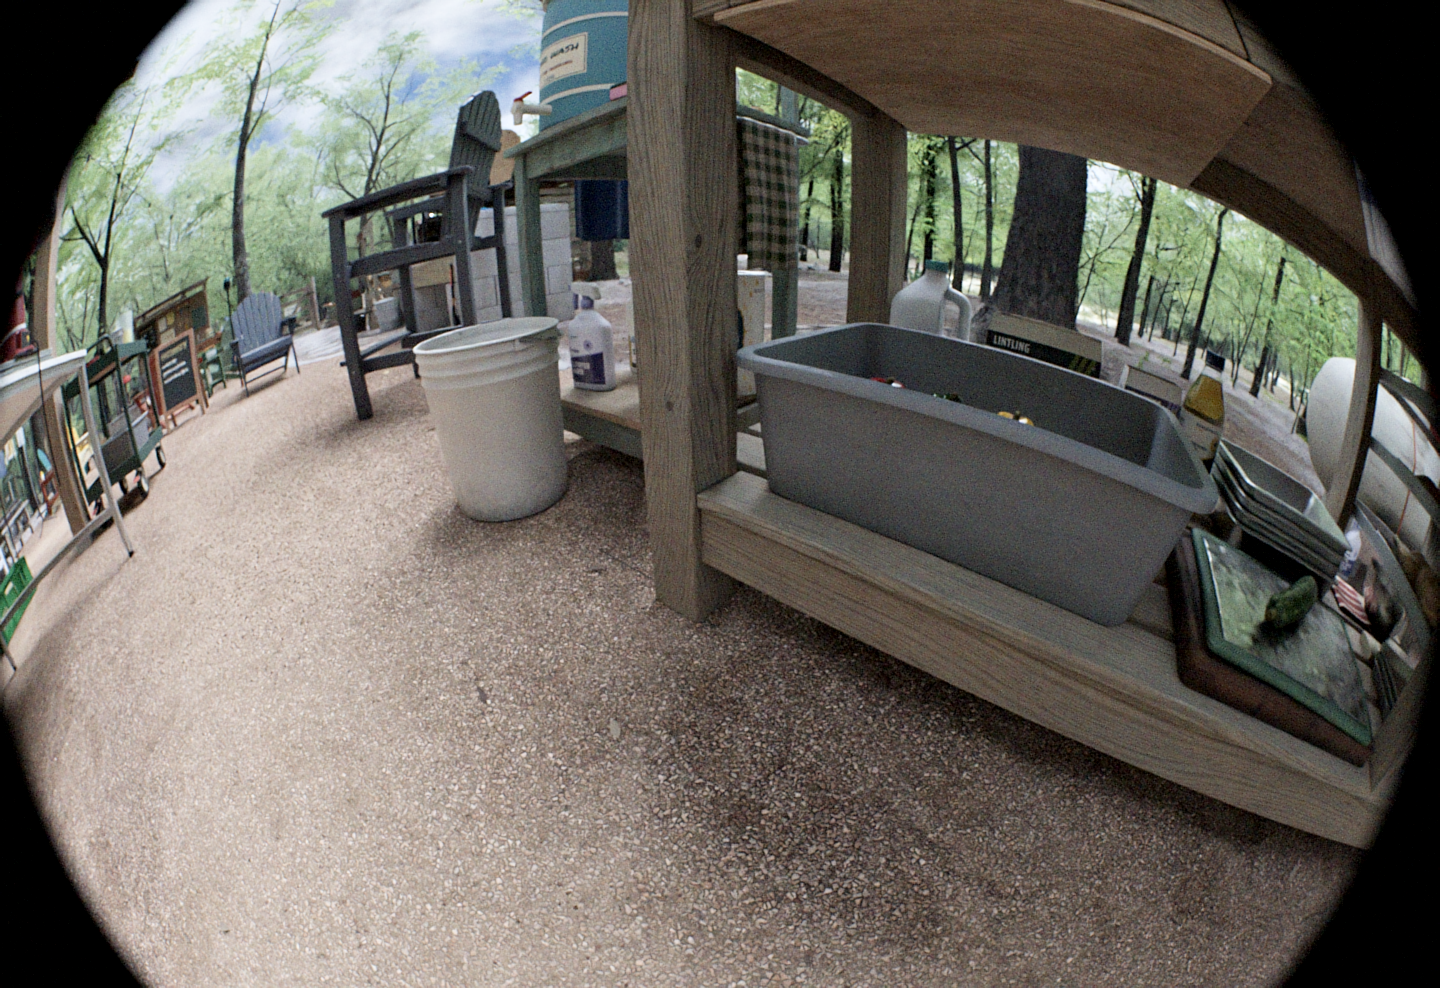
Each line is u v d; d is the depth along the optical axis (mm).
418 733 525
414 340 2026
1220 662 271
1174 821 329
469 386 795
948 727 540
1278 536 354
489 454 880
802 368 472
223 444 1680
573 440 1333
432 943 295
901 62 366
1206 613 312
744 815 462
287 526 961
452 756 504
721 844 432
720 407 590
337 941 253
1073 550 372
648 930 348
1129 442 534
